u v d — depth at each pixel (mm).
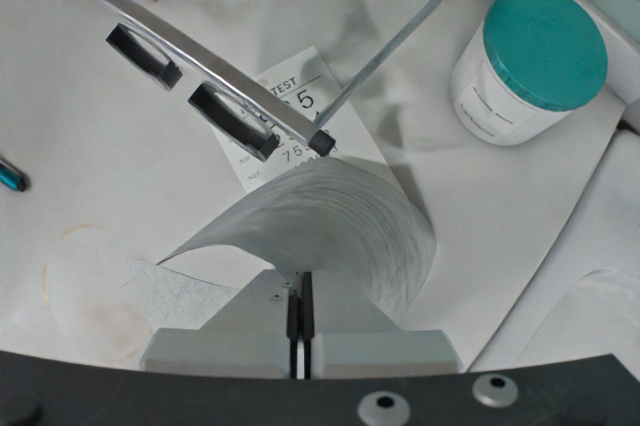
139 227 325
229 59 334
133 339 317
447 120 325
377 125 326
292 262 118
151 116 332
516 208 317
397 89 328
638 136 340
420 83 328
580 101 222
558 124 322
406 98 327
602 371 52
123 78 336
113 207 327
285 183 252
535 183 318
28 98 339
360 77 187
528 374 54
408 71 329
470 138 323
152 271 146
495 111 268
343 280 107
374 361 64
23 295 323
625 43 267
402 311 270
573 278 331
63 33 344
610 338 449
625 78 297
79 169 331
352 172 280
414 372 63
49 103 338
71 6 347
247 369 62
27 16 348
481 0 333
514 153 321
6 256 327
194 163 328
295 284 105
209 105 225
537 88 223
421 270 289
